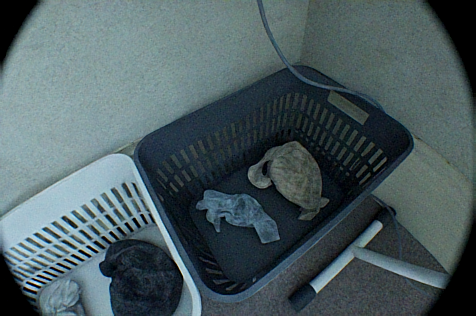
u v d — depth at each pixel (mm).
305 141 705
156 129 459
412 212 475
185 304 450
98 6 265
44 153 348
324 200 553
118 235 519
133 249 448
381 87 429
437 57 306
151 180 377
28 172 349
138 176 360
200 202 548
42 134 327
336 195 581
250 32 439
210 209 521
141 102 403
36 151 337
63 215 398
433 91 341
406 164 440
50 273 496
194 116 447
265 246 515
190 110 485
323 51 508
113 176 418
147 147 419
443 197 389
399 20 331
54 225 400
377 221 505
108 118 384
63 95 312
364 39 407
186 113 484
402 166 448
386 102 435
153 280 420
